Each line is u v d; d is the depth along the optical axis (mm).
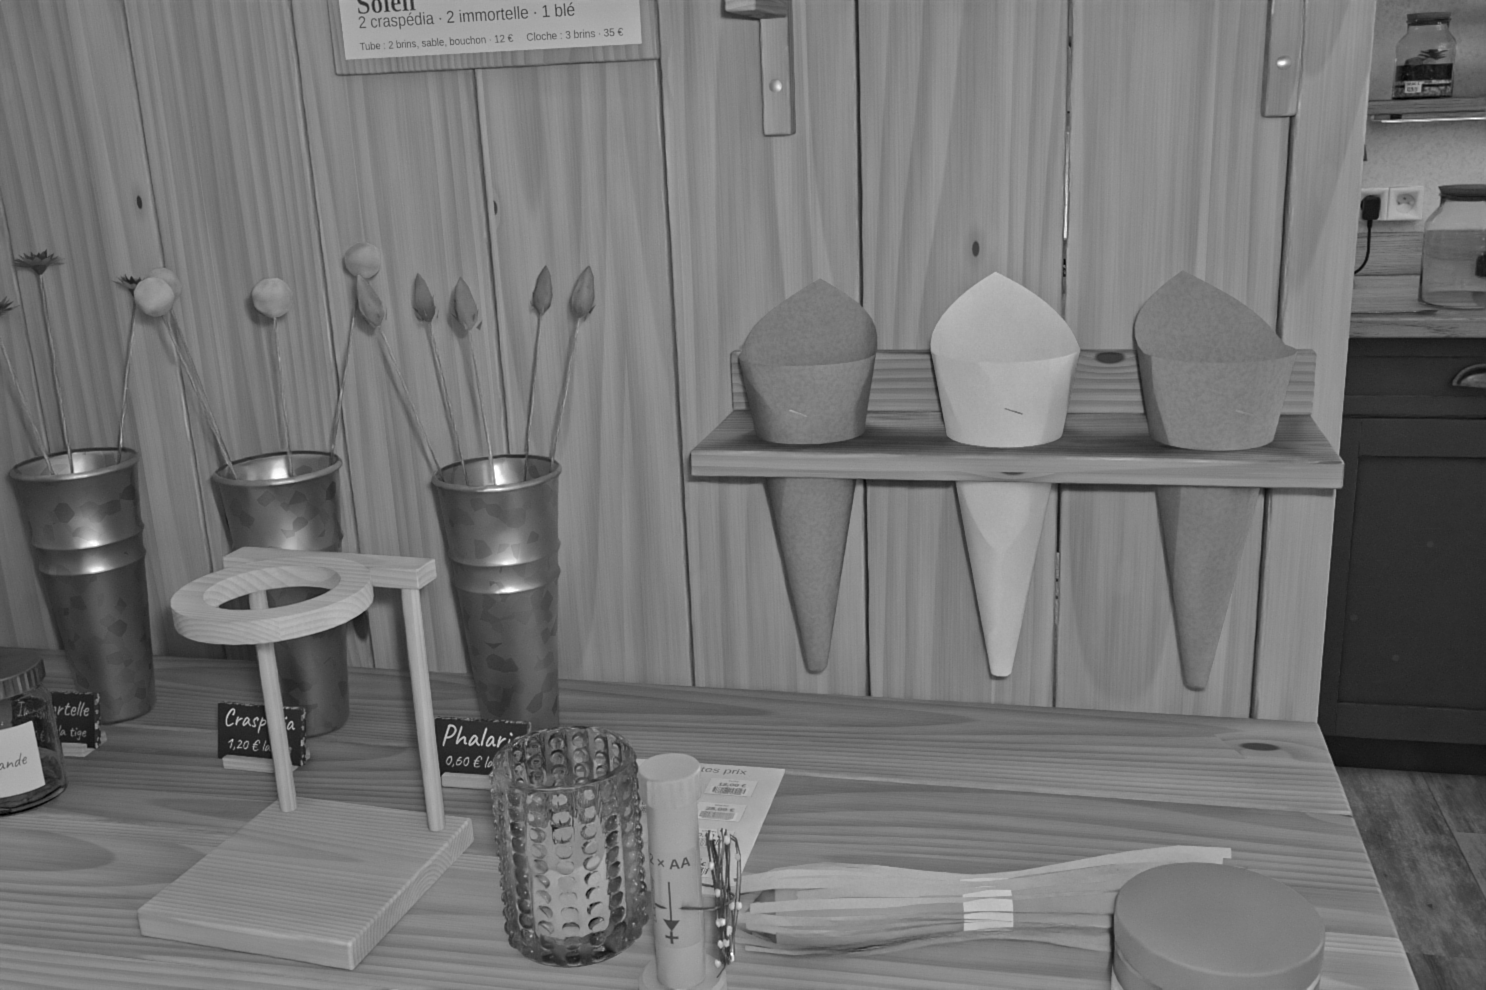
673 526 998
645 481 993
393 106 957
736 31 890
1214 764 863
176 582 1112
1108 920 666
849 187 901
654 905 640
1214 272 865
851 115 888
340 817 811
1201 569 816
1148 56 838
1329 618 2622
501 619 882
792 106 871
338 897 728
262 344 1033
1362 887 726
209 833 832
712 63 899
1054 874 678
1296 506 882
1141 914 587
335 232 994
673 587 1012
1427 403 2474
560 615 1040
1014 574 846
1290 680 915
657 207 935
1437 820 2548
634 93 916
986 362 789
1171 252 867
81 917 749
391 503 1046
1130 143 855
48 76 1011
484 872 776
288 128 980
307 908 719
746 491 978
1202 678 848
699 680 1029
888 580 972
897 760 886
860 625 987
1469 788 2656
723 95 903
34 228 1050
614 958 693
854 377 826
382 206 980
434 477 875
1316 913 582
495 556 867
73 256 1049
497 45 906
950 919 671
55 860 809
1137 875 616
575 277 962
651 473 991
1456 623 2578
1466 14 2771
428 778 782
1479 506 2510
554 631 910
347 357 922
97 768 924
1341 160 819
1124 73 844
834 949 672
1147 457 773
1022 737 910
